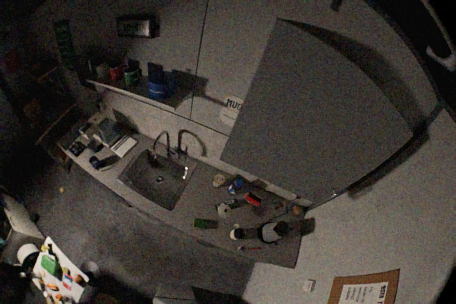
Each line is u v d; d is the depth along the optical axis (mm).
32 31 683
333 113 341
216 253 1733
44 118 1295
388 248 293
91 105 1458
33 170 1711
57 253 782
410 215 235
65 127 1716
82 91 1313
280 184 693
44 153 1947
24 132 1898
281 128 470
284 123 451
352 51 334
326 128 386
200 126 1046
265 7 384
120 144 1314
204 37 584
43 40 806
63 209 1588
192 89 849
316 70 286
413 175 279
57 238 1333
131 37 679
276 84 370
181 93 816
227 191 1257
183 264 1598
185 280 1485
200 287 1457
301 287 737
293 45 269
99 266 1340
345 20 260
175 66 764
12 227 657
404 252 182
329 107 336
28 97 1159
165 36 632
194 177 1280
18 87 1343
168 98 776
